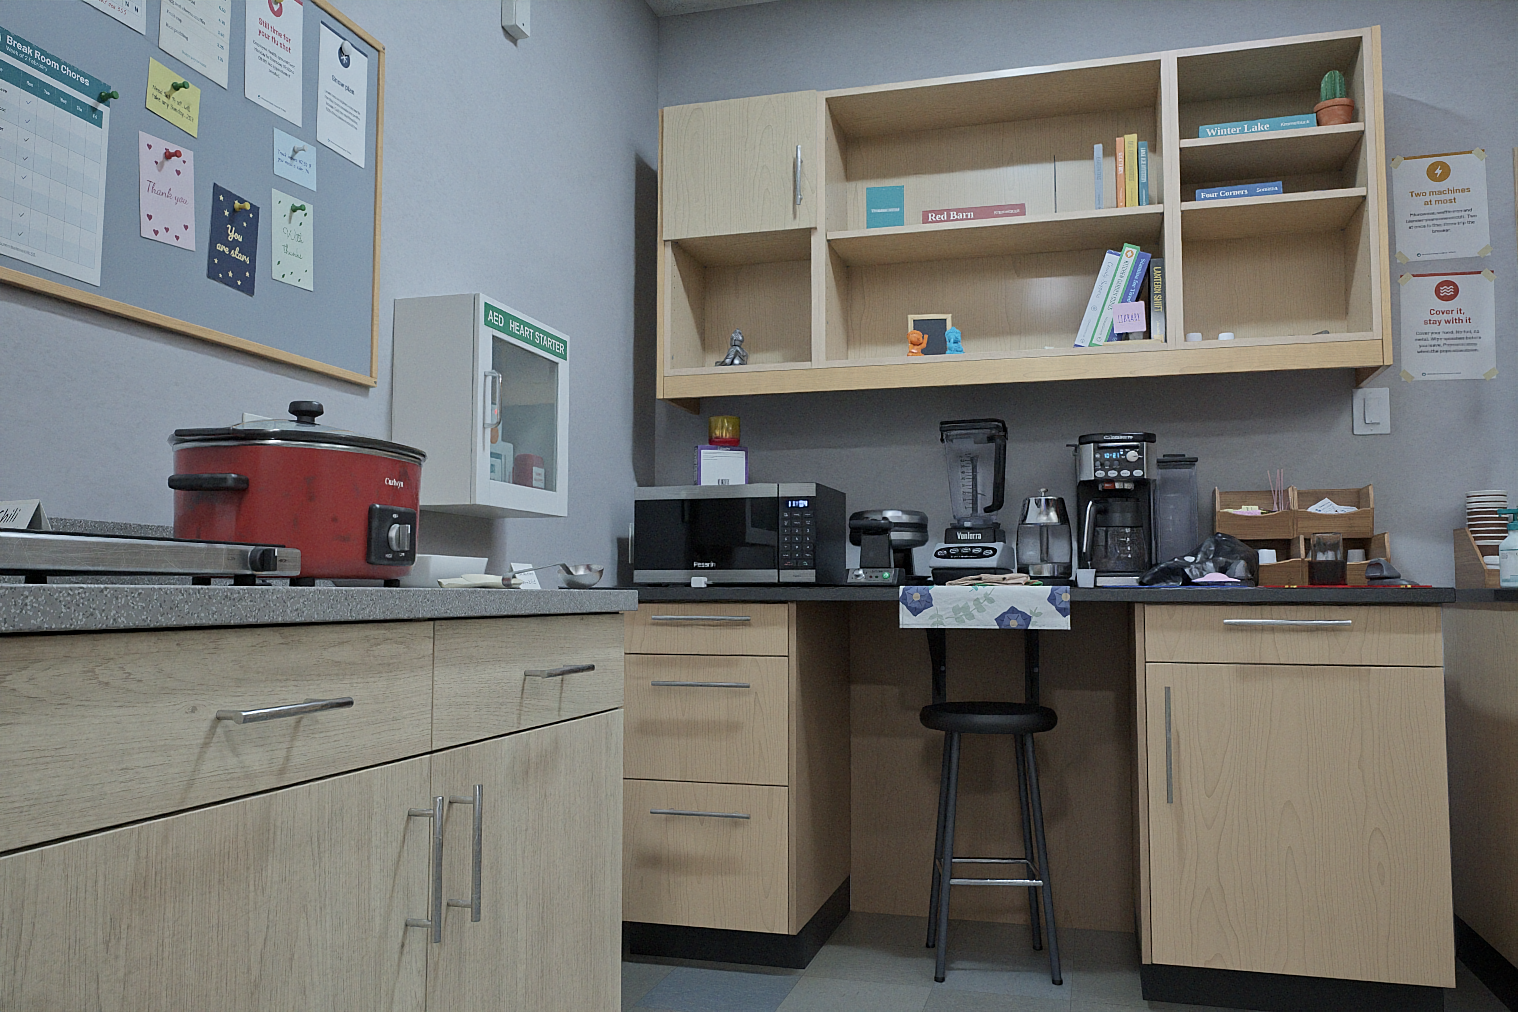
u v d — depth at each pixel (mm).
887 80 3533
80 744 964
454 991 1512
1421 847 2432
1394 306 3114
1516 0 3084
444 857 1495
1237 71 3085
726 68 3677
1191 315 3242
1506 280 3046
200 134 1792
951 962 2911
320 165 2071
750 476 3565
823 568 3173
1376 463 3100
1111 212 3032
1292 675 2521
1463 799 2885
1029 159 3392
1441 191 3101
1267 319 3188
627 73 3494
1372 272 2843
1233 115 3247
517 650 1693
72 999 952
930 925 3028
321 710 1195
